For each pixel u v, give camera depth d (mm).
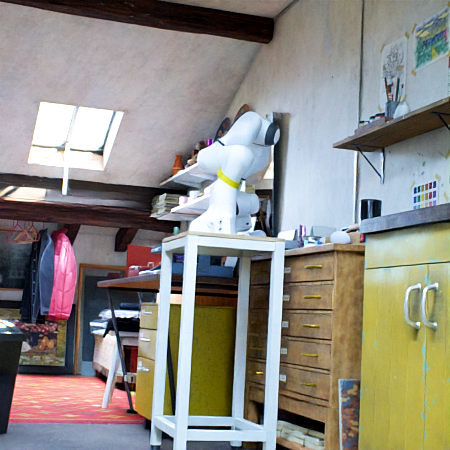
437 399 2378
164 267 3689
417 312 2517
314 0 5015
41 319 7158
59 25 5546
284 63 5398
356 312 3067
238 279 3979
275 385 3324
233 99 6347
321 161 4722
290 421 3527
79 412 4773
